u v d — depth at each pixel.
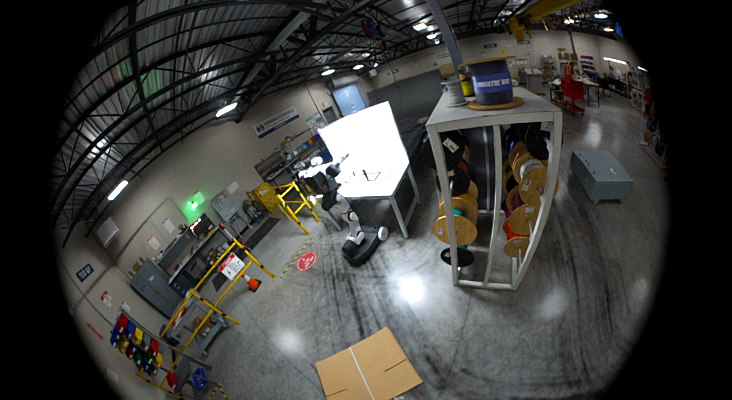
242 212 5.445
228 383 1.269
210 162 4.505
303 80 6.613
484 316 1.226
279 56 3.874
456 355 1.071
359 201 3.862
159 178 3.133
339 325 1.794
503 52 6.448
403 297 1.800
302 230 3.887
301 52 2.672
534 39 4.578
